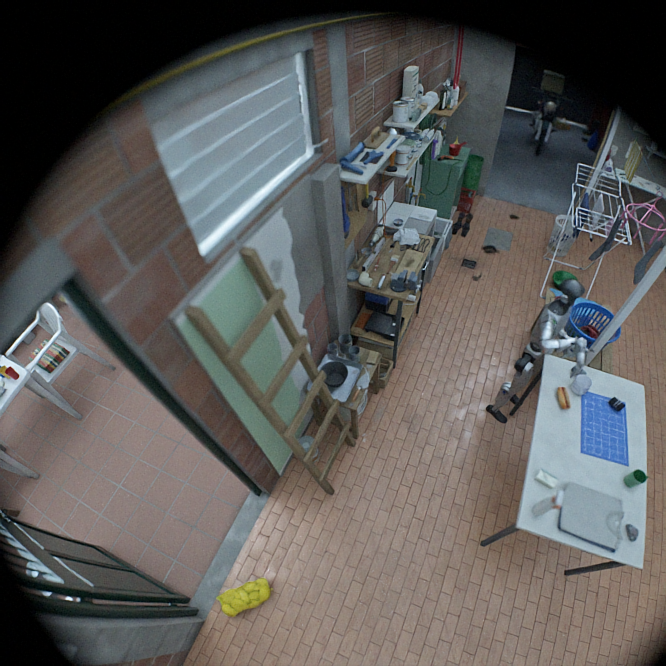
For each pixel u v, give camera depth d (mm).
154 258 996
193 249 1137
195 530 2410
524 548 2307
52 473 2631
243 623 2100
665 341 3256
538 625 2051
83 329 3489
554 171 5161
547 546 2307
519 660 1952
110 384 3093
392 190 2904
